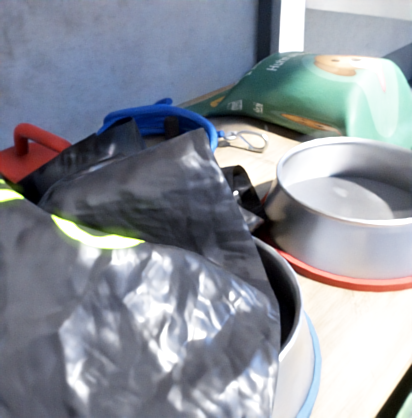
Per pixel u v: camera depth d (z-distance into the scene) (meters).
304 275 0.358
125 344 0.221
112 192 0.290
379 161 0.444
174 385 0.214
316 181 0.468
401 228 0.328
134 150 0.410
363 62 0.533
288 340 0.240
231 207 0.296
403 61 1.304
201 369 0.220
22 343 0.211
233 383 0.216
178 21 0.651
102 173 0.298
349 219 0.328
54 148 0.395
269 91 0.570
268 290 0.282
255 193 0.443
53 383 0.210
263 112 0.587
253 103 0.592
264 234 0.392
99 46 0.574
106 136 0.393
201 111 0.649
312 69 0.548
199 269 0.251
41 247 0.222
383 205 0.427
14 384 0.209
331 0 0.815
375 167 0.452
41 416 0.208
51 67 0.538
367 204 0.430
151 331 0.225
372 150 0.438
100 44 0.574
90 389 0.214
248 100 0.595
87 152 0.386
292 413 0.248
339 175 0.475
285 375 0.240
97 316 0.220
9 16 0.483
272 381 0.218
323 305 0.332
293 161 0.433
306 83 0.539
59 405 0.209
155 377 0.216
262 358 0.227
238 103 0.607
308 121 0.541
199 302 0.242
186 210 0.292
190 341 0.228
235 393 0.213
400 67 1.304
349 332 0.310
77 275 0.220
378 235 0.329
